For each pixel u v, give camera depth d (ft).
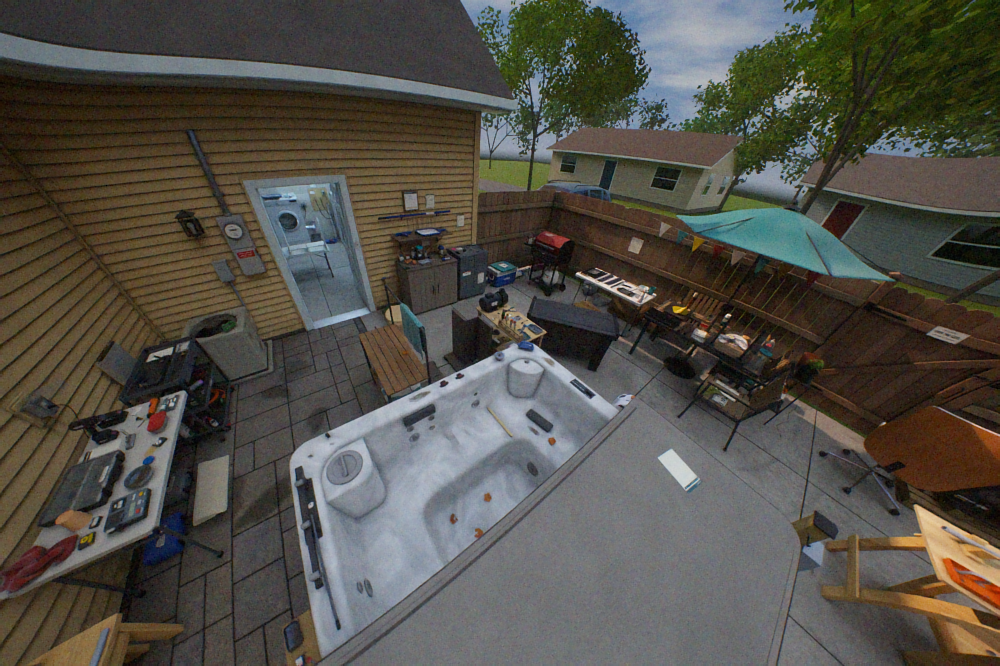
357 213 11.074
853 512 6.483
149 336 8.403
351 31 7.778
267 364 10.181
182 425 7.020
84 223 6.394
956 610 3.600
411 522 5.246
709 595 2.942
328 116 8.686
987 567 3.670
